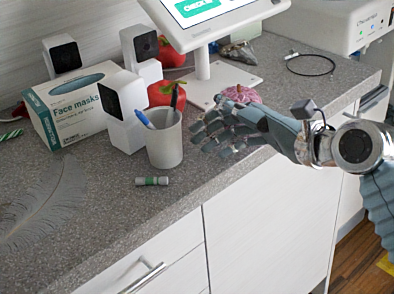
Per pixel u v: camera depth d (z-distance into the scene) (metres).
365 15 1.094
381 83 1.392
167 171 0.718
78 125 0.796
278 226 1.013
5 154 0.794
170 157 0.708
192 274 0.848
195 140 0.719
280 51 1.053
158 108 0.724
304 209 1.070
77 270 0.575
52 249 0.600
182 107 0.825
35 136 0.835
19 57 0.910
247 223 0.909
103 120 0.823
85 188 0.698
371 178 0.490
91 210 0.657
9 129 0.863
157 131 0.668
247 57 1.015
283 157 0.895
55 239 0.615
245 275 1.004
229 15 0.784
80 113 0.787
